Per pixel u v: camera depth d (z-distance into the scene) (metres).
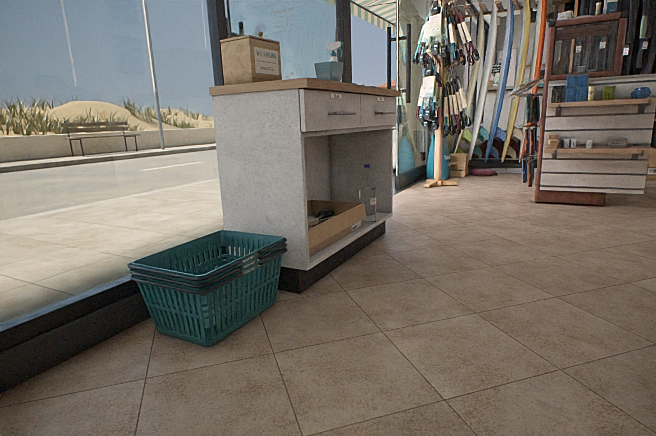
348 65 2.566
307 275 1.562
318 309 1.393
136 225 2.699
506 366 1.039
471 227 2.339
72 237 2.458
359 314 1.346
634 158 2.548
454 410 0.891
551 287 1.497
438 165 3.755
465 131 4.574
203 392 0.983
